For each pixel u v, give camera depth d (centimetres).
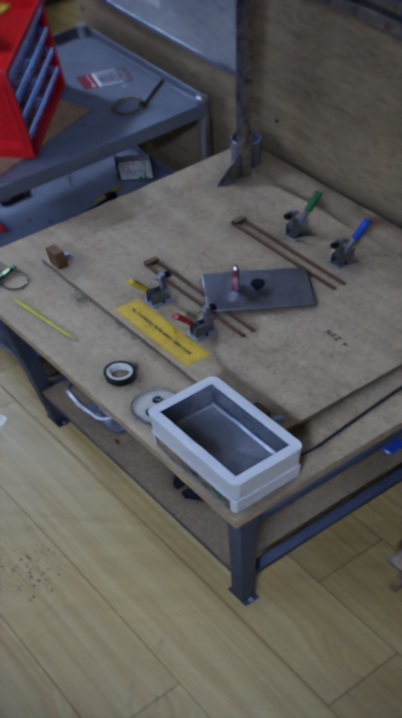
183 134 194.8
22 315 143.8
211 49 161.8
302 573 185.0
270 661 173.5
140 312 140.9
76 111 171.5
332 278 144.2
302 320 138.2
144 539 191.7
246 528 130.8
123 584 185.1
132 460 181.6
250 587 173.1
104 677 172.9
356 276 144.3
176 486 174.6
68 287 147.8
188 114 168.7
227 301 139.8
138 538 192.0
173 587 184.2
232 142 162.1
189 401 117.3
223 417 120.7
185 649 175.6
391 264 145.8
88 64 182.7
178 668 173.3
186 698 169.7
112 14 183.0
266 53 151.5
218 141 184.8
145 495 199.1
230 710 168.0
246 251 149.5
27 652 176.8
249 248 150.0
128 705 169.4
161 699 169.8
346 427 126.1
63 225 158.5
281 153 169.2
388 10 109.8
